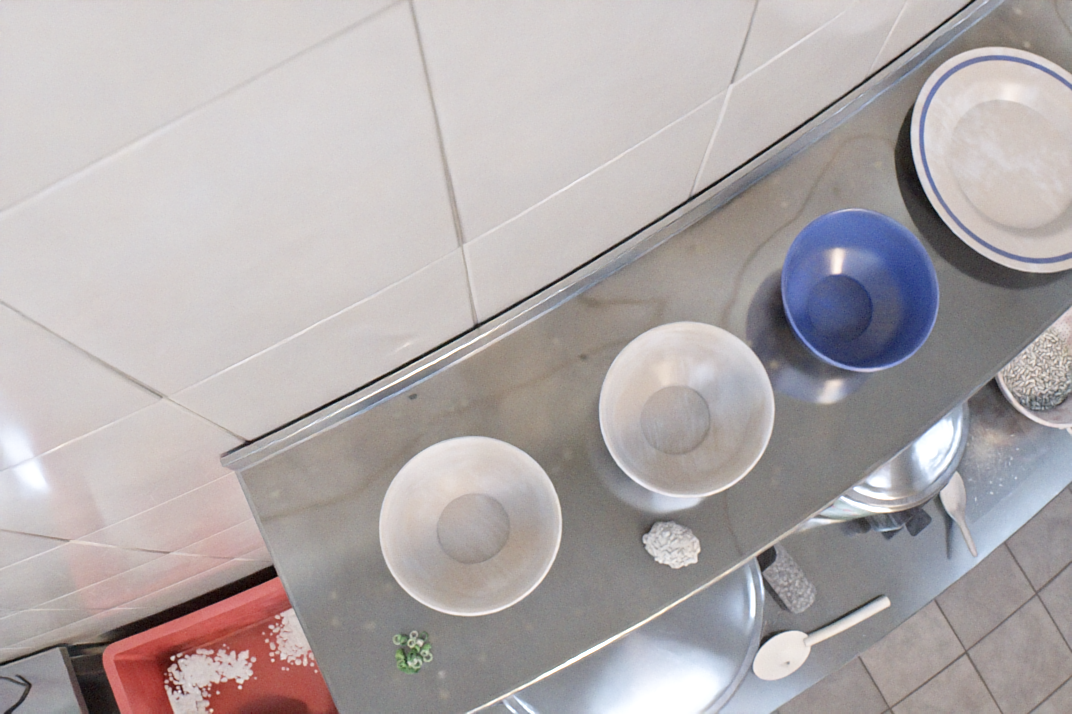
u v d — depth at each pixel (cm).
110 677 122.2
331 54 31.1
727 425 55.2
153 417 52.5
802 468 53.0
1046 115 58.5
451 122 38.4
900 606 90.5
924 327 50.5
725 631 80.1
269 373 54.0
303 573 60.0
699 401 57.6
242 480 65.3
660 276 64.3
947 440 85.4
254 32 28.6
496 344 65.6
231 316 44.8
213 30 27.8
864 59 60.4
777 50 49.7
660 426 57.6
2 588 77.3
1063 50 61.1
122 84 28.0
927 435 86.3
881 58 62.6
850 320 56.7
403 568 54.3
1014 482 92.8
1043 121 58.6
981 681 114.8
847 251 58.4
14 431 46.2
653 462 55.7
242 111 31.6
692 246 64.7
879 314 55.7
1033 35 62.9
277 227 39.3
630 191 56.5
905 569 92.9
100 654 135.0
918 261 53.3
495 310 63.8
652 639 81.6
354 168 38.0
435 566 56.3
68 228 32.9
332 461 64.2
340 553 60.1
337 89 32.9
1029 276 53.4
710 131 54.9
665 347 58.3
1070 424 87.0
